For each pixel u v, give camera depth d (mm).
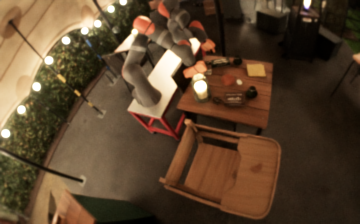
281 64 2035
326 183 974
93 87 3280
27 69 1509
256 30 2775
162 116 1307
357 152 947
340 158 1029
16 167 1642
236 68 1230
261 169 698
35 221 1498
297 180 1131
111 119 2393
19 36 1067
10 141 1541
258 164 718
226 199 665
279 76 1917
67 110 3044
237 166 939
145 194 1517
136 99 1398
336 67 1651
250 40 2600
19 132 1781
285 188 1136
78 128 2561
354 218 595
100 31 3512
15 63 1194
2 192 1198
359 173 819
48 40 1725
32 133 2037
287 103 1646
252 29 2833
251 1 3989
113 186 1668
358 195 704
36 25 1289
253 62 1217
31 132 2093
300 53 1856
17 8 768
